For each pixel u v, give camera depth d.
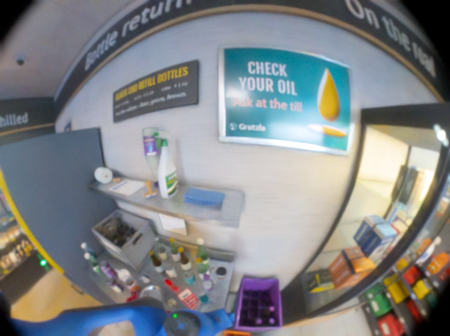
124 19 0.281
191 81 0.427
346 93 0.282
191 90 0.442
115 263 0.588
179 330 0.105
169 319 0.122
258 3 0.197
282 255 0.670
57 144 0.341
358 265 0.264
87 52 0.404
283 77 0.351
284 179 0.507
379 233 0.199
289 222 0.573
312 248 0.602
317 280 0.494
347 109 0.308
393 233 0.149
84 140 0.535
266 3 0.188
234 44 0.331
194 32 0.337
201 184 0.609
